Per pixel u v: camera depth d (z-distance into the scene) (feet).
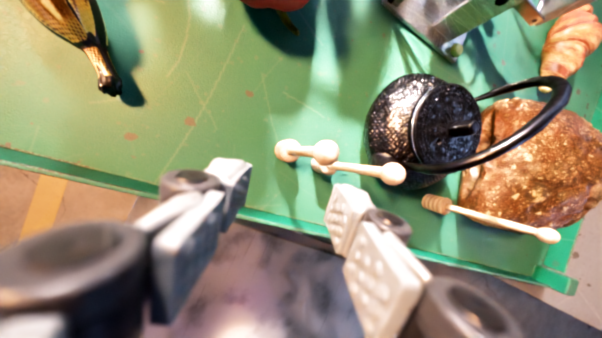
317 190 0.670
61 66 0.452
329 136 0.663
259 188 0.612
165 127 0.523
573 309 1.228
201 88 0.539
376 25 0.673
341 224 0.206
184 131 0.537
